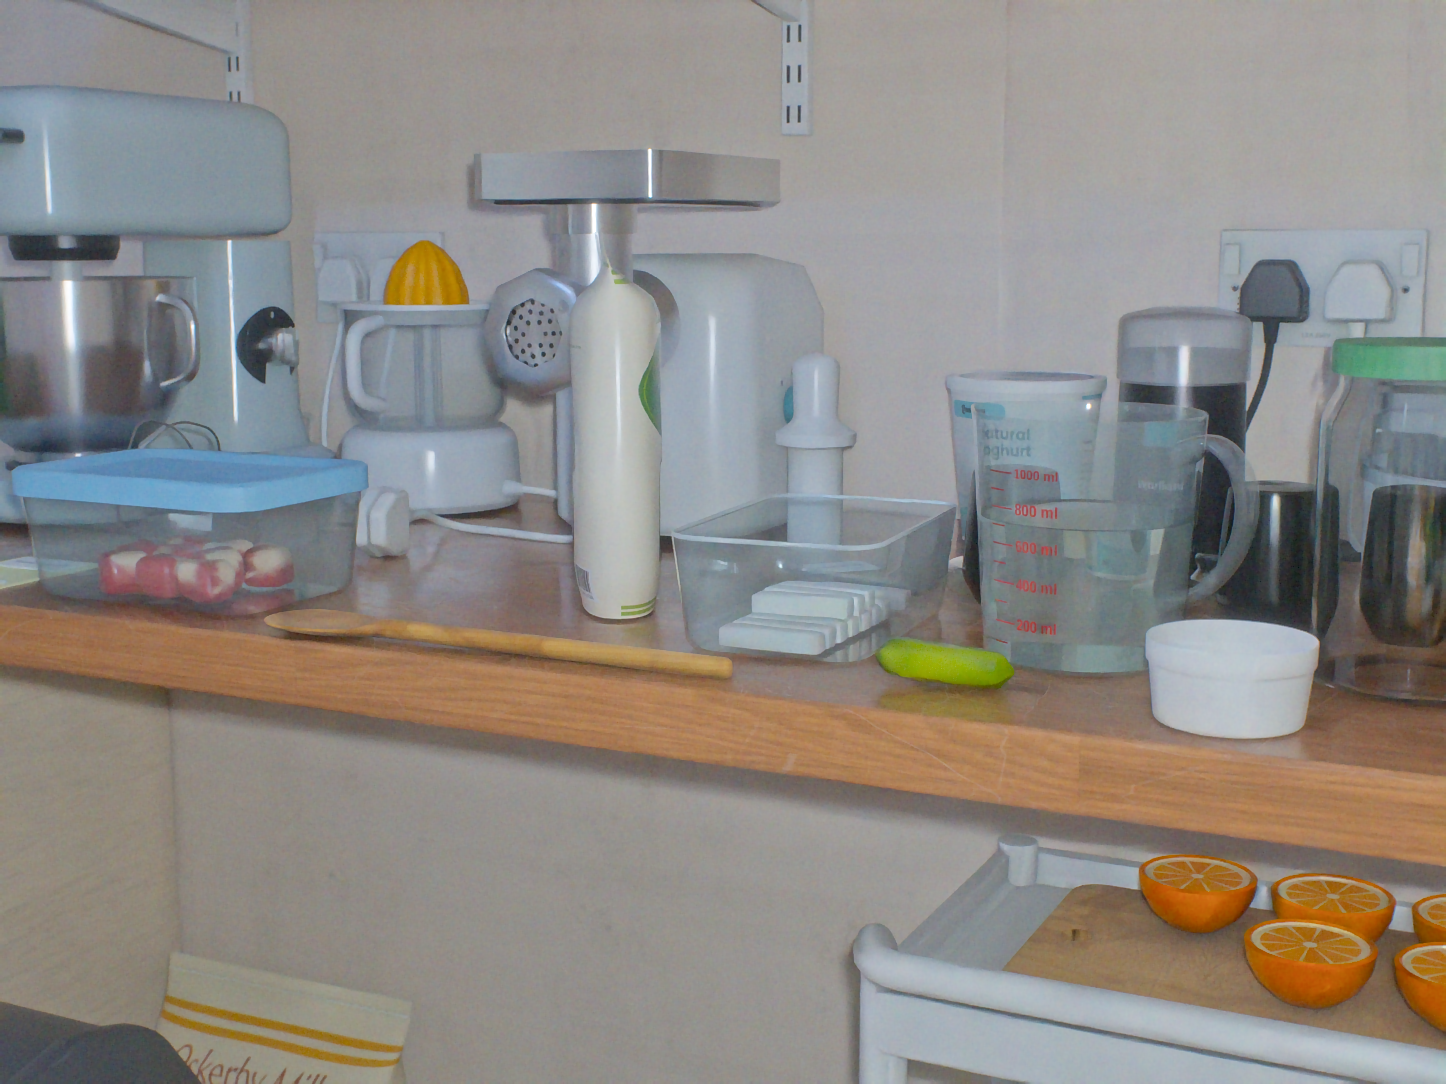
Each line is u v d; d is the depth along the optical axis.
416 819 1.812
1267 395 1.387
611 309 1.070
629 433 1.081
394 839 1.828
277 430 1.682
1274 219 1.366
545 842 1.747
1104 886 1.291
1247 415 1.351
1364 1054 0.922
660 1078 1.729
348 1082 1.709
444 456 1.503
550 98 1.623
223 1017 1.803
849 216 1.515
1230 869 1.218
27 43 1.886
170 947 1.963
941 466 1.512
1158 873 1.210
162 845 1.940
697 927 1.685
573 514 1.188
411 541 1.399
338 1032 1.755
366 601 1.170
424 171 1.694
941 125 1.469
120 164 1.489
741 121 1.545
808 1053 1.653
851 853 1.603
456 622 1.106
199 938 1.968
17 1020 1.548
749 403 1.350
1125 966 1.150
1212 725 0.846
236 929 1.942
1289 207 1.360
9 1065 1.476
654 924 1.706
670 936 1.700
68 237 1.490
